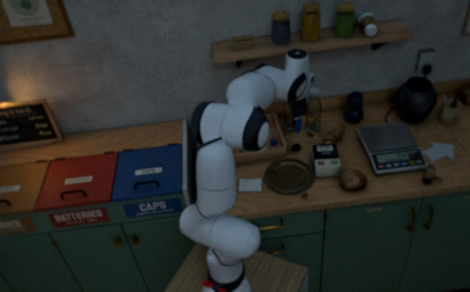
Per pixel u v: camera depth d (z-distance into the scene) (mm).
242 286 1434
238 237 1229
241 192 1760
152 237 1904
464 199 1774
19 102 1874
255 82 1203
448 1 1837
